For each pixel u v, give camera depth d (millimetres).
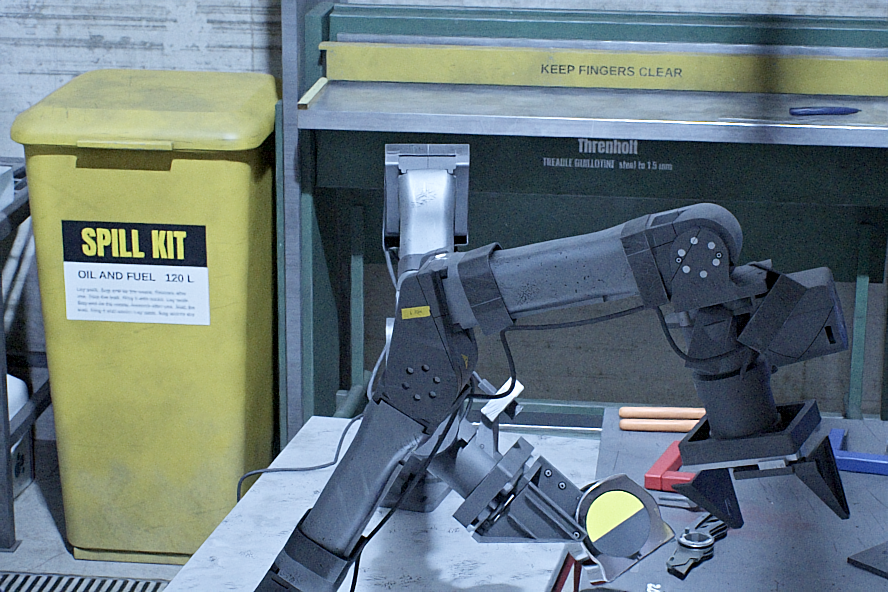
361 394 4391
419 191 2183
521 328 1762
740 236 1737
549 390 4847
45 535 4489
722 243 1696
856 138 3880
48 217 4121
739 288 1703
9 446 4378
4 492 4376
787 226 4298
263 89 4287
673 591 2169
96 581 4270
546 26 4214
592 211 4329
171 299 4145
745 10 4558
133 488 4288
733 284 1706
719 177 4113
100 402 4235
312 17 4210
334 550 1853
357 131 4171
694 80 4121
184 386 4203
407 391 1781
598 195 4151
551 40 4198
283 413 4310
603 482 2042
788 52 4151
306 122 3991
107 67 4756
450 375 1769
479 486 2024
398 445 1811
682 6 4571
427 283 1751
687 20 4217
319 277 4303
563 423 4122
